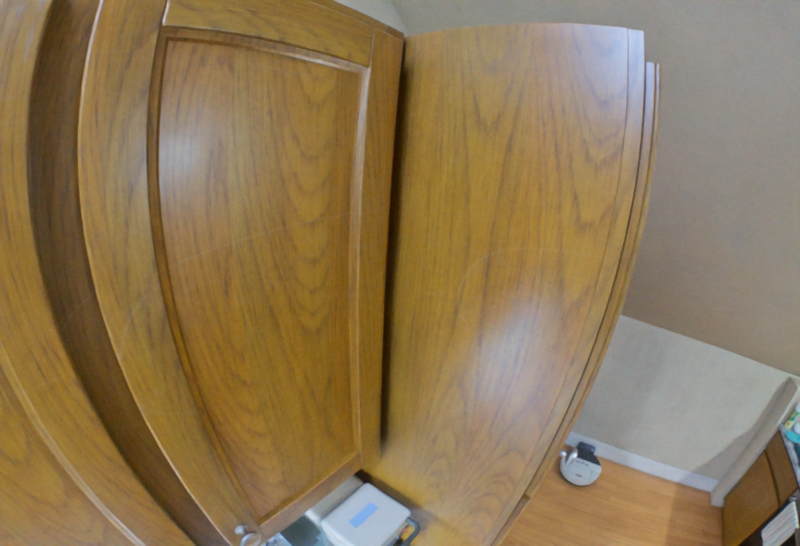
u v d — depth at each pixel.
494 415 0.453
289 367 0.352
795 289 0.659
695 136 0.565
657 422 1.775
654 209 0.904
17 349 0.098
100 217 0.146
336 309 0.394
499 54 0.301
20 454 0.091
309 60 0.247
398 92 0.380
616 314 0.339
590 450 2.065
